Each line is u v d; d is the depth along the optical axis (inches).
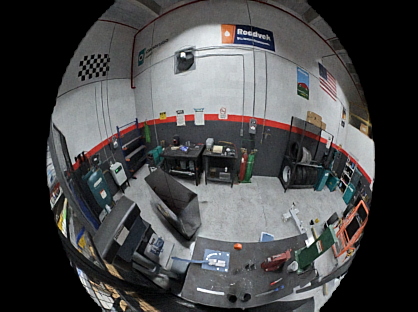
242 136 105.93
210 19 48.33
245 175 114.66
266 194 95.63
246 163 105.65
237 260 26.42
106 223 10.19
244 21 43.10
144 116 117.56
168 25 52.24
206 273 23.12
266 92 77.29
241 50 64.16
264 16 30.19
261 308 13.49
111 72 47.93
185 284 19.06
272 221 68.52
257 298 12.51
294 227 56.33
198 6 36.30
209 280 20.95
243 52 64.81
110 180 79.79
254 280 18.65
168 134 123.30
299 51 38.12
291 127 83.66
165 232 64.95
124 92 83.63
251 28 45.76
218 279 21.17
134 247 14.50
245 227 69.18
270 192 97.14
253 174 123.56
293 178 84.48
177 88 94.88
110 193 65.37
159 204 62.47
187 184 114.13
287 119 83.47
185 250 55.24
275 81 70.04
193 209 55.84
